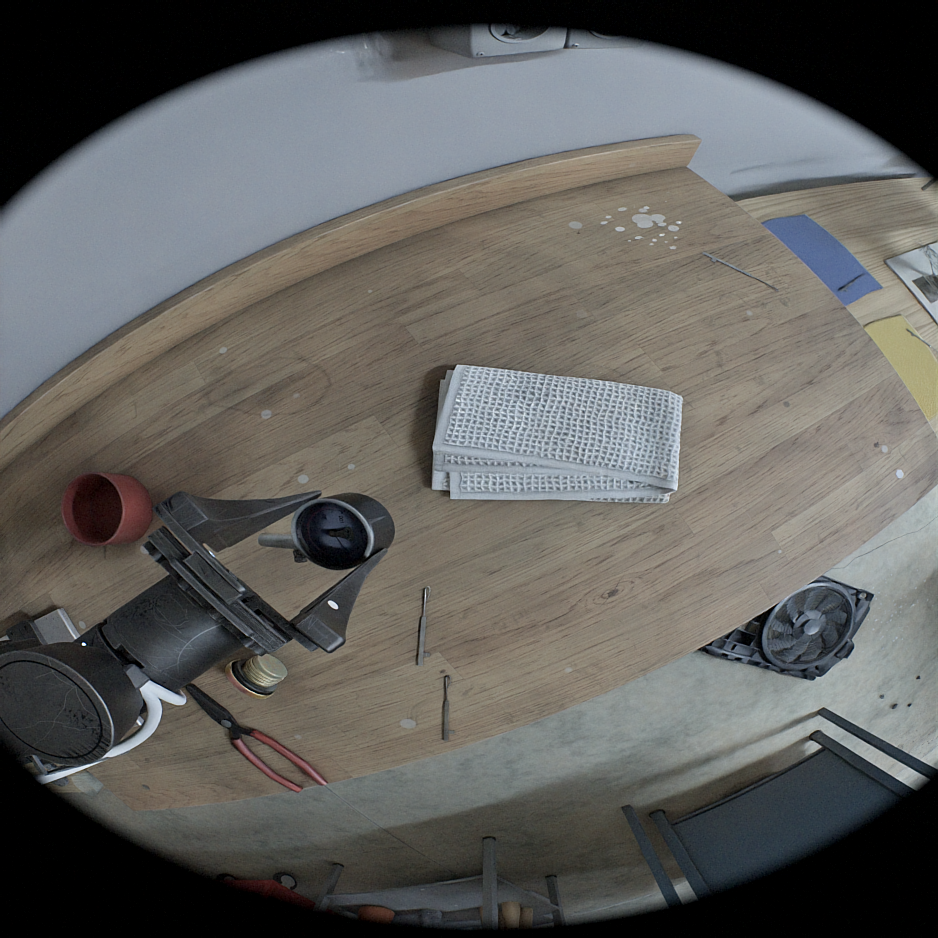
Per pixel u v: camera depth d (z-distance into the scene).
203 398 0.452
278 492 0.443
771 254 0.468
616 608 0.434
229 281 0.398
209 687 0.425
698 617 0.432
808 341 0.457
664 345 0.455
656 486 0.429
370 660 0.429
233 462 0.446
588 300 0.460
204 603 0.195
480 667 0.429
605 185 0.475
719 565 0.437
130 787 0.407
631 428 0.428
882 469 0.445
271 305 0.460
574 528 0.440
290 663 0.429
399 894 0.933
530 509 0.442
